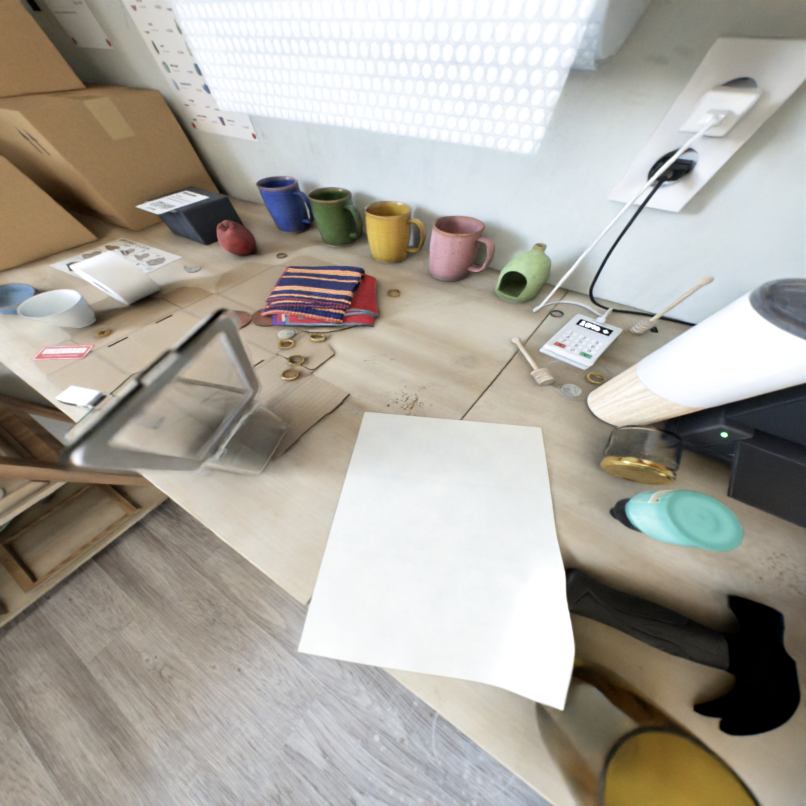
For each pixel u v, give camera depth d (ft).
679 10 0.737
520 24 0.586
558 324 1.372
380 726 2.431
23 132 1.505
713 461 0.959
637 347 1.277
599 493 0.900
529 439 1.009
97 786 2.255
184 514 3.457
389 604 0.736
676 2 0.730
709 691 0.640
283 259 1.741
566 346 1.199
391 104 1.231
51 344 1.317
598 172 1.085
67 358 1.249
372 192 1.650
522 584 0.755
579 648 0.685
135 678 2.616
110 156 1.678
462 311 1.435
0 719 2.472
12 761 2.333
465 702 0.633
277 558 0.801
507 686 0.633
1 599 2.651
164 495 3.203
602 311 1.427
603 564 0.786
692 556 0.796
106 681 2.606
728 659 0.616
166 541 3.284
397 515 0.862
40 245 1.728
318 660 2.679
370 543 0.816
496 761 2.315
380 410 1.089
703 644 0.628
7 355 1.277
